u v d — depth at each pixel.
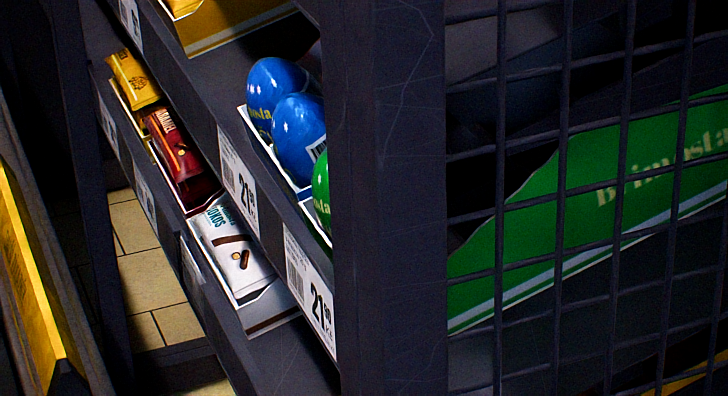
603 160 0.601
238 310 0.898
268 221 0.688
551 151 0.656
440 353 0.473
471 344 0.606
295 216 0.655
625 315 0.594
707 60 0.509
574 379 0.571
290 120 0.685
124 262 2.758
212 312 0.894
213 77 0.877
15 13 2.787
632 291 0.512
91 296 2.654
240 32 0.912
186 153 1.012
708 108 0.611
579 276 0.623
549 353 0.588
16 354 1.069
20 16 2.794
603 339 0.586
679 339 0.573
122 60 1.169
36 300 1.115
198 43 0.904
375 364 0.475
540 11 0.495
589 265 0.627
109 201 2.977
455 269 0.597
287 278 0.675
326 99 0.462
